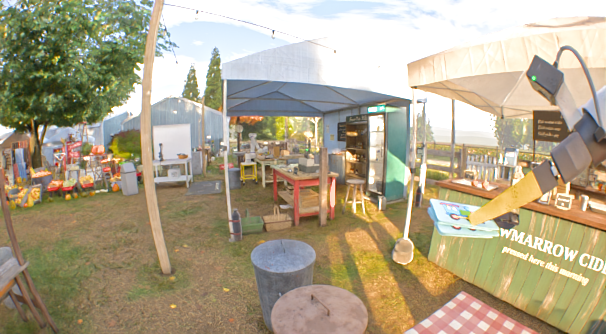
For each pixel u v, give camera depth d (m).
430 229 2.872
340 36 2.831
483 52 1.106
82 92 5.291
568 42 0.451
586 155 0.087
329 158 6.714
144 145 1.600
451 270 1.731
